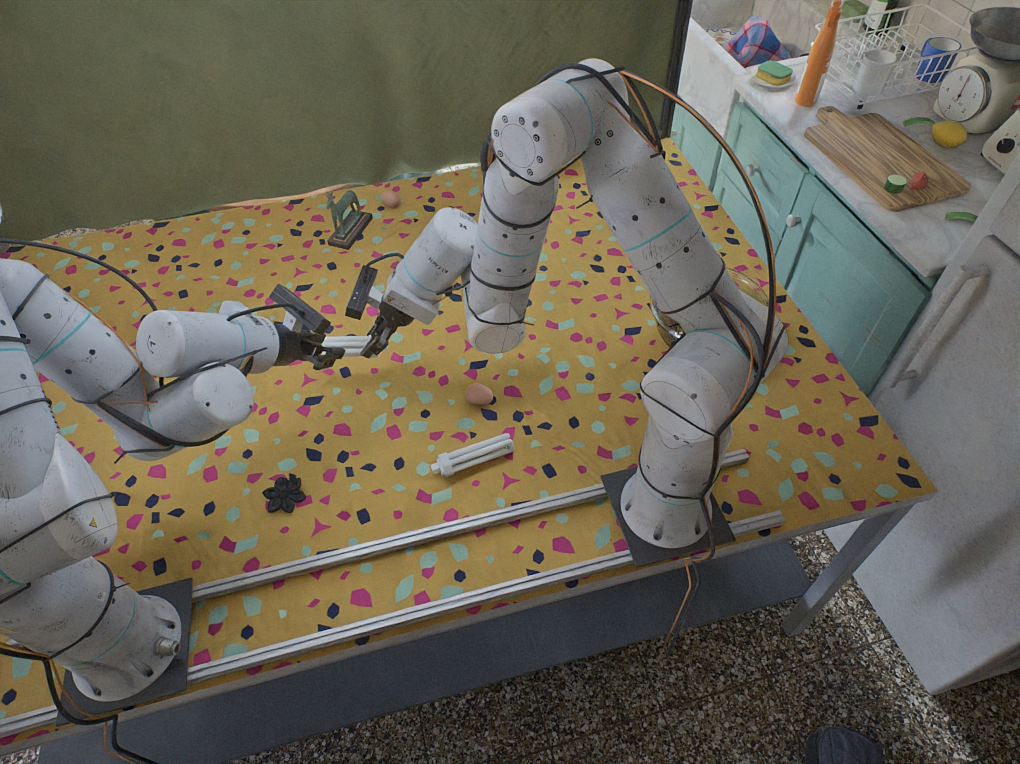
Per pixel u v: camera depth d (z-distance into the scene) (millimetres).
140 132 1650
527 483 1273
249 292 1635
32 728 1031
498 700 1795
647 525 1148
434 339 1517
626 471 1252
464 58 1719
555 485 1268
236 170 1799
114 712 1044
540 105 794
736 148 2145
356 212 1779
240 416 1007
